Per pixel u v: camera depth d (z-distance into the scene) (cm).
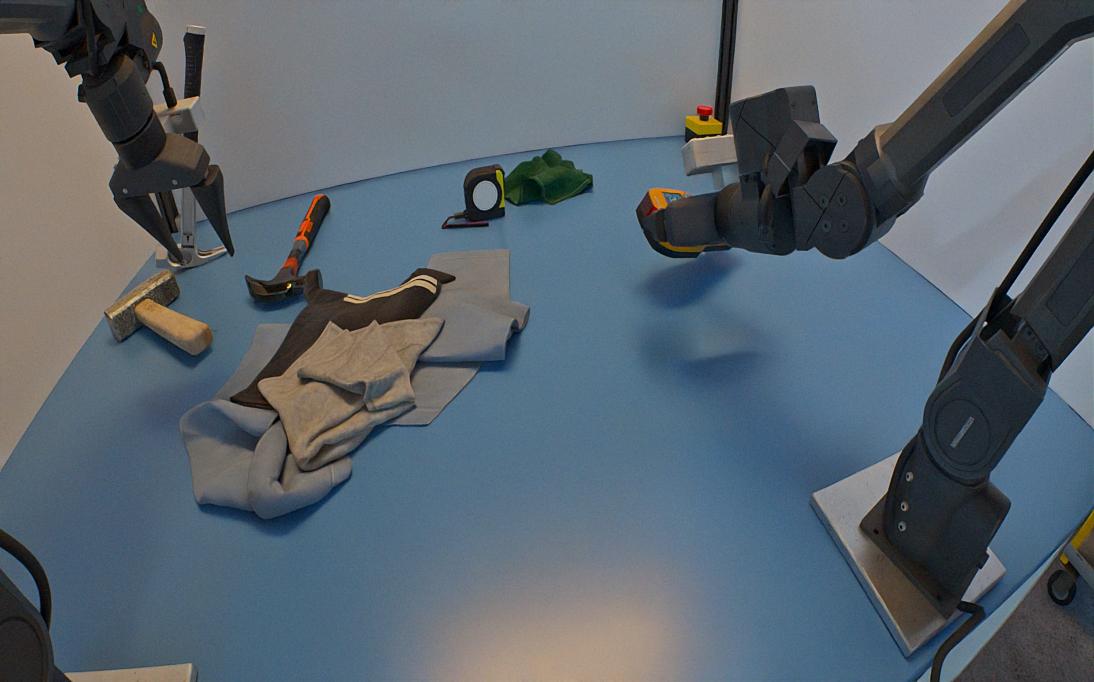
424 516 40.6
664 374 53.4
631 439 46.7
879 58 69.2
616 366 54.6
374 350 52.0
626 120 114.9
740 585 35.1
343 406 46.9
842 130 81.4
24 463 42.3
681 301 63.8
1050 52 17.8
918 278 68.3
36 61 49.5
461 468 44.5
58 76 55.0
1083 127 39.1
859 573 33.9
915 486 31.7
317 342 56.1
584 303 63.9
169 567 35.2
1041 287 21.5
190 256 77.5
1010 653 92.4
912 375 51.6
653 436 46.8
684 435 46.8
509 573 36.8
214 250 80.3
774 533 38.2
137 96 35.5
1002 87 20.5
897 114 68.1
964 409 26.0
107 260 69.2
